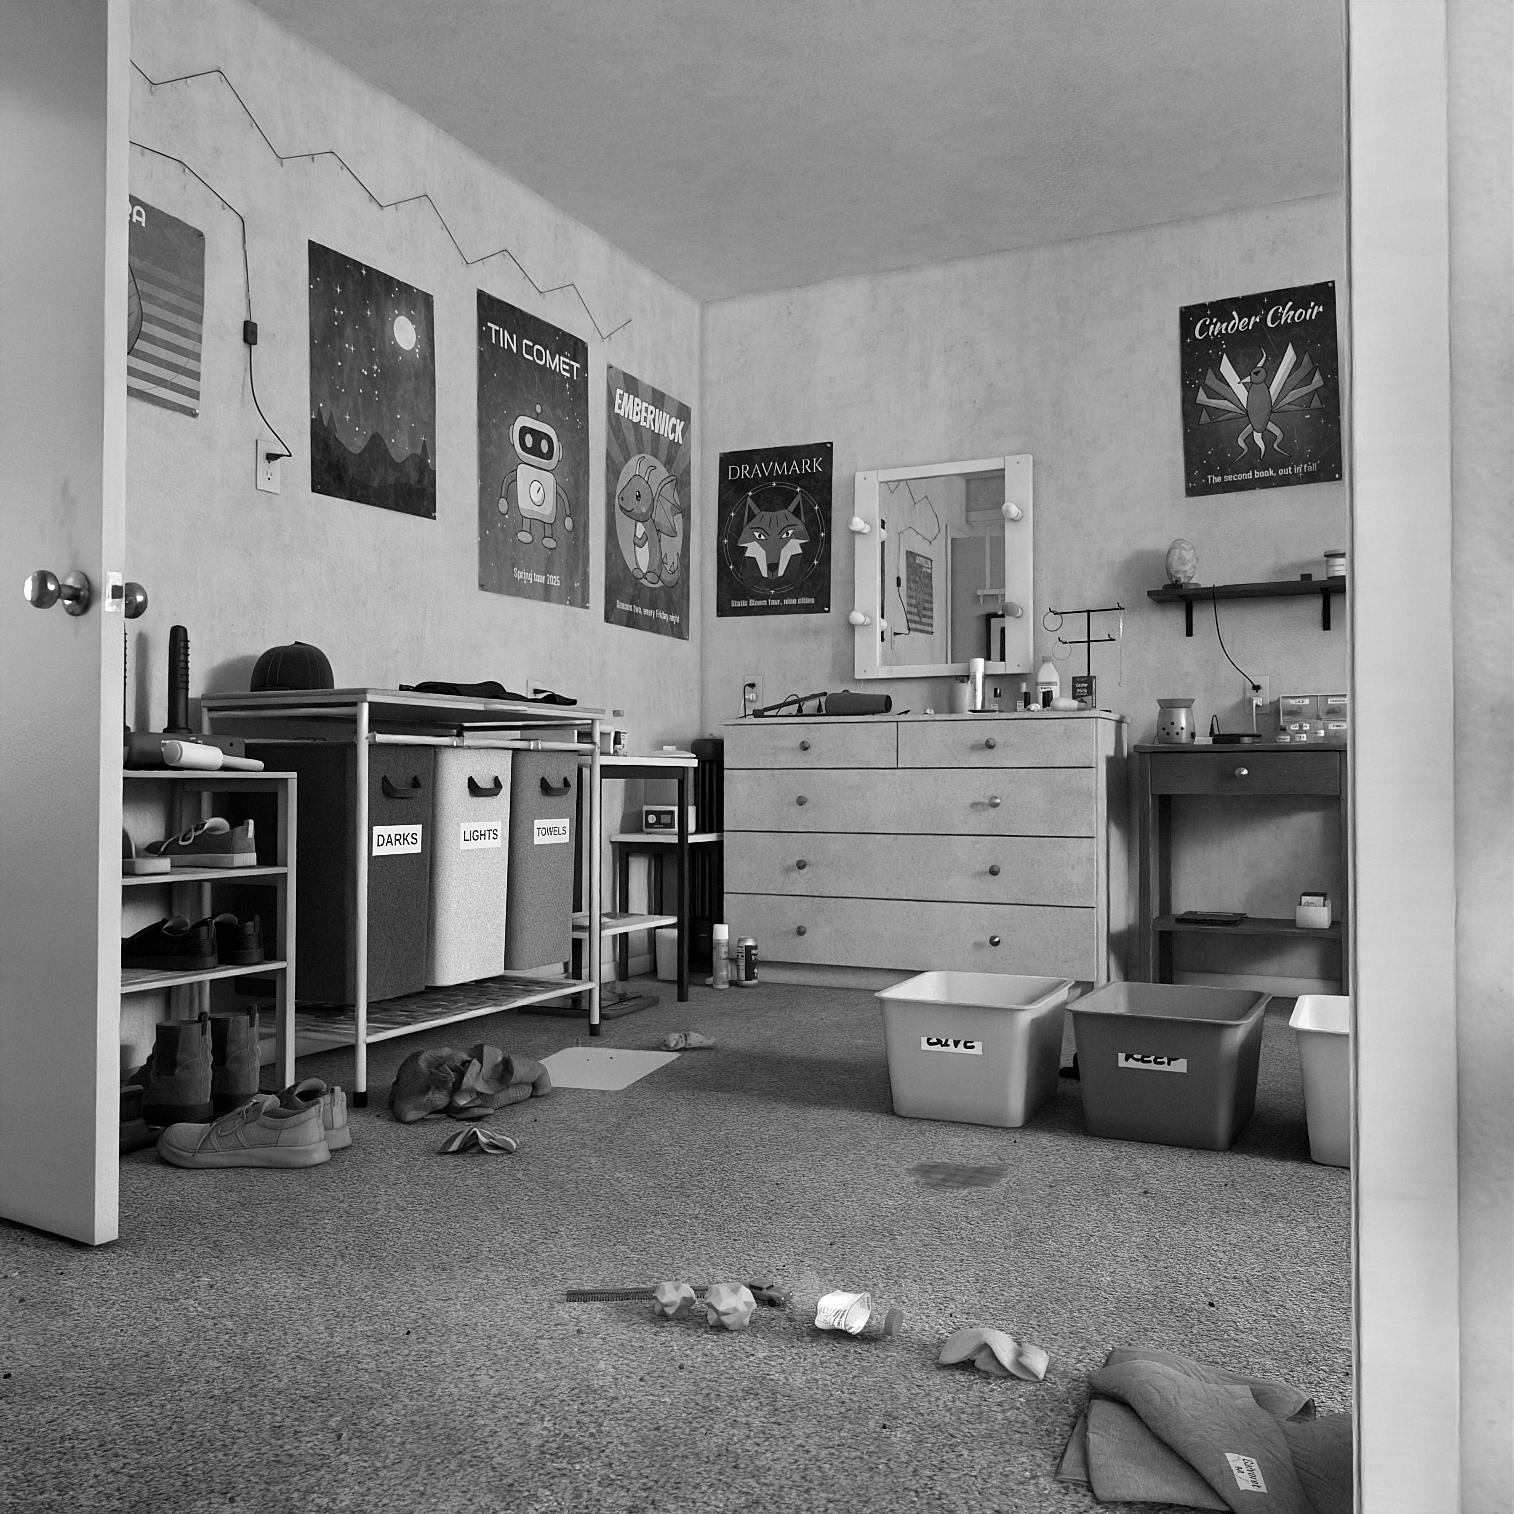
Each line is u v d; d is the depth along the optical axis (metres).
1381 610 0.868
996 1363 1.504
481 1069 2.634
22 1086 1.963
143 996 2.830
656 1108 2.702
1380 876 0.866
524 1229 1.970
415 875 2.930
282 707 2.946
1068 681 4.430
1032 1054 2.577
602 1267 1.815
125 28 1.920
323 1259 1.845
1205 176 4.003
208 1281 1.763
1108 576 4.380
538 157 3.884
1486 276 0.856
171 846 2.713
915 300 4.686
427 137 3.665
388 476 3.511
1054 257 4.477
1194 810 4.250
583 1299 1.696
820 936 4.293
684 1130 2.531
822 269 4.730
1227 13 3.155
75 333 1.926
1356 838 0.873
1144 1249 1.887
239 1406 1.410
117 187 1.907
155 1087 2.554
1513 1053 0.842
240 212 3.080
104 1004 1.879
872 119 3.660
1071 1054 3.243
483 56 3.344
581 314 4.332
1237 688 4.201
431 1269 1.807
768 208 4.228
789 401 4.890
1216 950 4.213
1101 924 3.964
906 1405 1.413
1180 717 3.991
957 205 4.205
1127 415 4.363
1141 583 4.334
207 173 2.997
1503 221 0.853
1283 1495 1.179
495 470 3.918
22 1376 1.481
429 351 3.661
